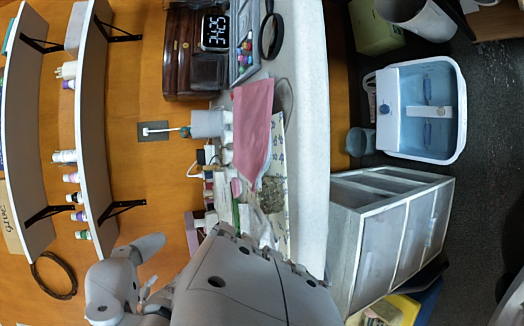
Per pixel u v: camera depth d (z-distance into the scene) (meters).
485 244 0.489
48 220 0.516
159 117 0.702
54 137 0.534
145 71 0.659
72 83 0.492
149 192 0.712
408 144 0.787
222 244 0.095
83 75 0.418
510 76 0.379
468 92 0.542
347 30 0.981
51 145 0.531
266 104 0.277
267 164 0.297
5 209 0.319
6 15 0.295
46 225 0.495
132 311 0.061
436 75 0.625
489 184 0.495
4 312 0.325
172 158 0.737
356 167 1.084
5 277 0.384
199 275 0.067
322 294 0.095
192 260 0.081
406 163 0.835
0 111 0.290
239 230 0.491
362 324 0.743
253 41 0.297
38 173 0.490
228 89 0.497
